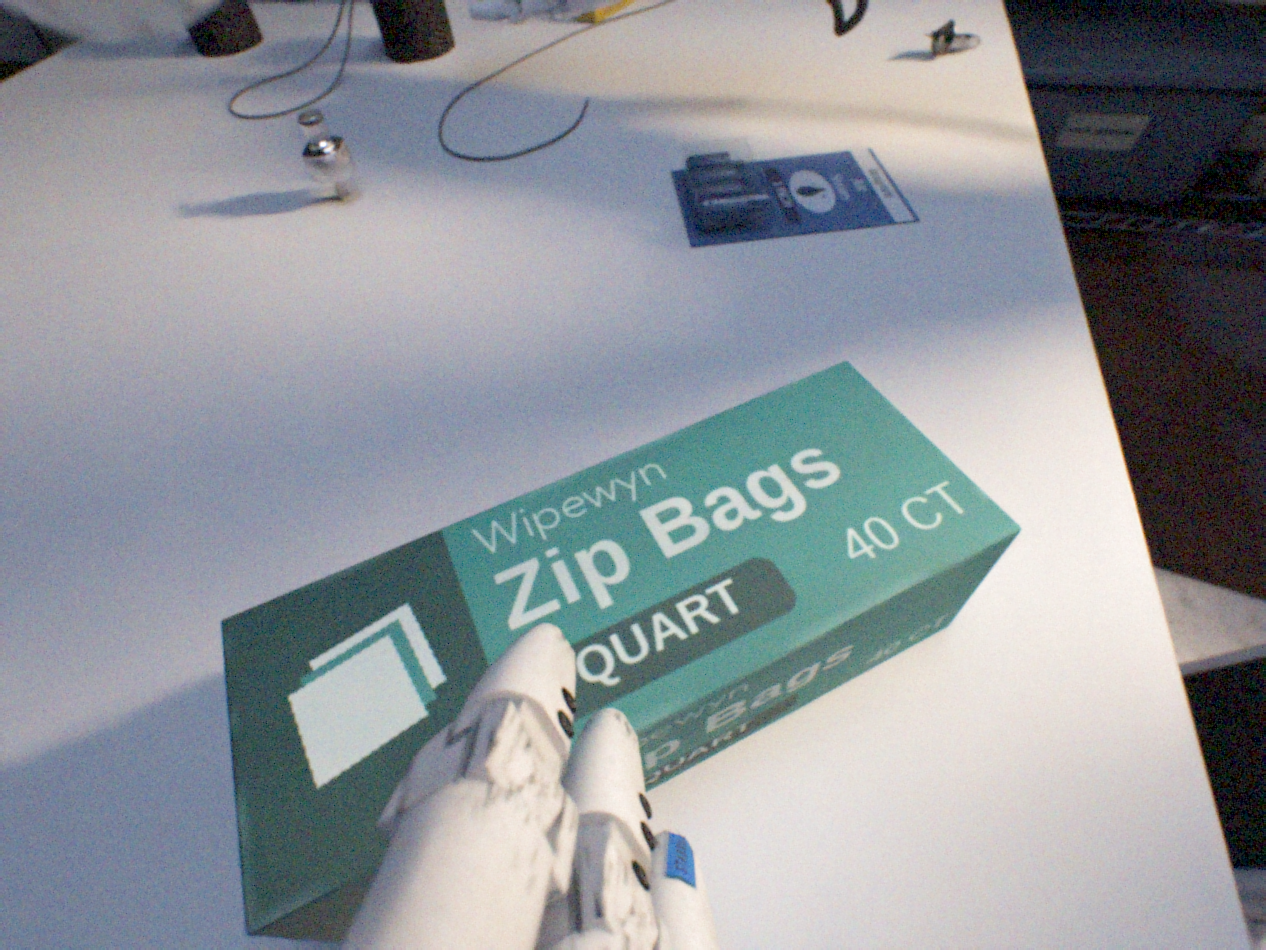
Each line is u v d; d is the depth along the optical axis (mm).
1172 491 1109
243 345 338
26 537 269
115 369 333
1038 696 204
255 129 499
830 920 172
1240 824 353
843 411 200
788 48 527
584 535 179
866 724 202
